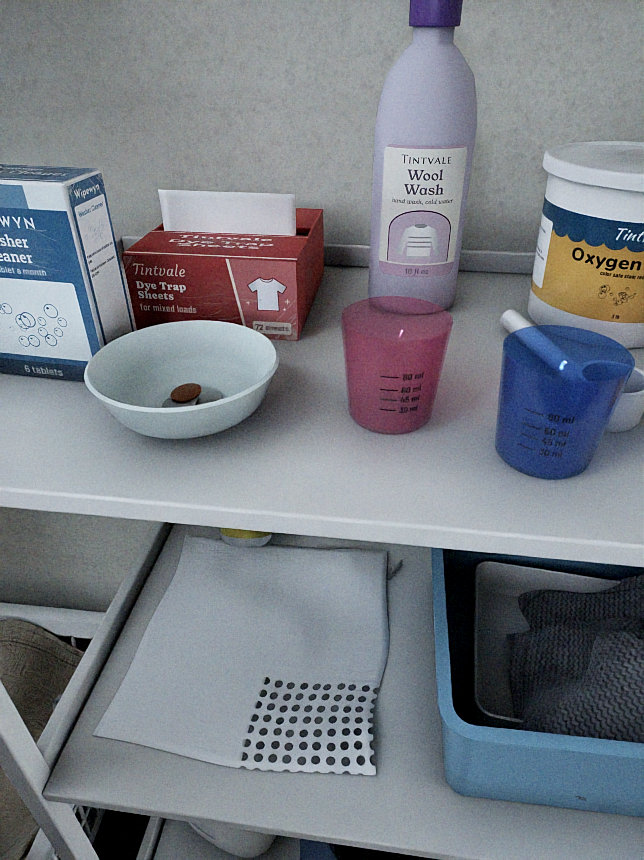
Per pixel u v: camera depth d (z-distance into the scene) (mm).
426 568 729
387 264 456
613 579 686
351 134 542
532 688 573
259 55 516
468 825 496
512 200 557
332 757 542
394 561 739
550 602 667
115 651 634
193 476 309
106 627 637
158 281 427
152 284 429
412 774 530
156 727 564
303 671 610
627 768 440
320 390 381
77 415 357
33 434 341
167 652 631
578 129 517
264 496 296
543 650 593
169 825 845
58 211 322
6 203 325
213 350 385
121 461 320
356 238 596
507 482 305
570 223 401
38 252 339
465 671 610
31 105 564
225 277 419
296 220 490
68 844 576
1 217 331
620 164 390
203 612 673
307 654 625
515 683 586
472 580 708
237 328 377
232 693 589
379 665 617
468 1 476
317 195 577
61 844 576
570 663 587
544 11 473
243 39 511
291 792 518
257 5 496
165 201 453
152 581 713
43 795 518
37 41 533
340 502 292
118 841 924
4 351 385
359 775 529
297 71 519
